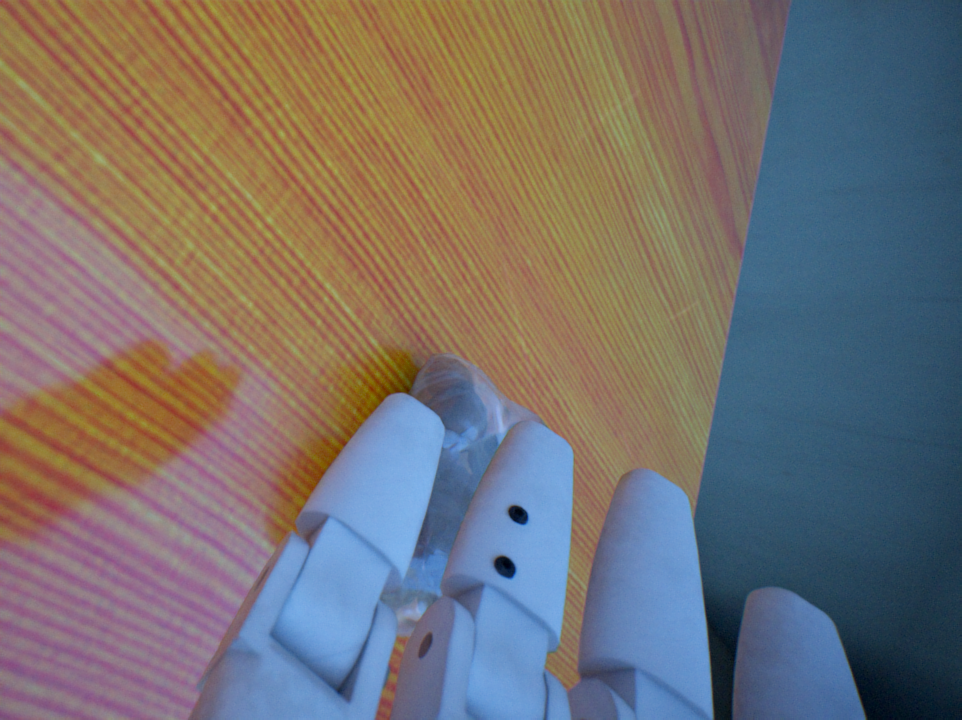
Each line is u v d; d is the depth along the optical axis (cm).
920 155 63.0
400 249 14.4
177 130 10.3
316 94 12.5
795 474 129.9
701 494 164.7
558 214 20.2
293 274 12.0
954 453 98.1
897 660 192.2
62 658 8.8
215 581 10.7
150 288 9.9
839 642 7.1
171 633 10.1
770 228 80.5
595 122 22.4
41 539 8.7
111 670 9.4
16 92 8.5
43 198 8.7
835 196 71.8
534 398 18.9
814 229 77.0
